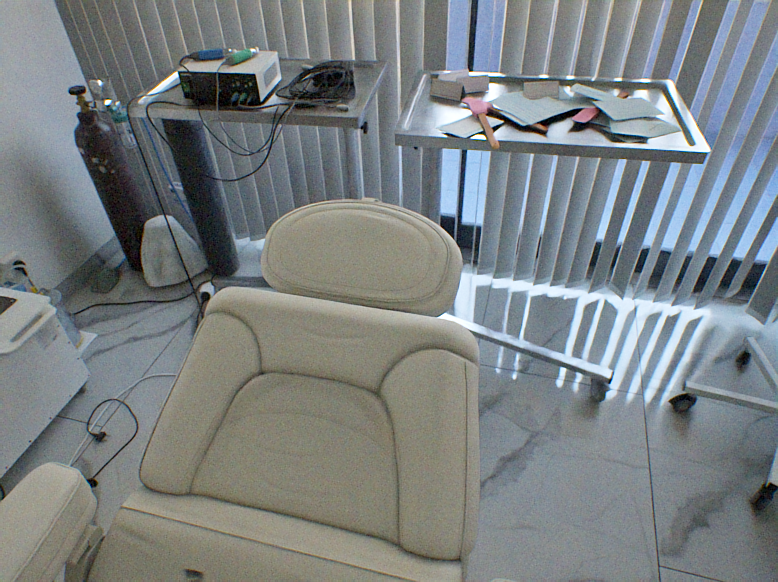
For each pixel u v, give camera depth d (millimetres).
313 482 911
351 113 1543
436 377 895
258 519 886
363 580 810
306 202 2413
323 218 1072
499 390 1945
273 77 1715
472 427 895
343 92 1702
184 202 2414
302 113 1552
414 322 935
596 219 2089
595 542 1532
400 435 882
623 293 2228
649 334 2135
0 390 1607
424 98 1599
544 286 2367
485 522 1583
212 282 2257
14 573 755
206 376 957
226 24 1956
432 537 825
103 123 2113
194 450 928
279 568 831
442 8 1750
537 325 2188
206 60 1677
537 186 2049
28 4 1999
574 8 1649
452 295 1031
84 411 1919
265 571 833
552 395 1923
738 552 1503
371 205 1075
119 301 2360
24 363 1674
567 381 1969
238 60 1634
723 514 1584
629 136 1374
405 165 2134
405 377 904
